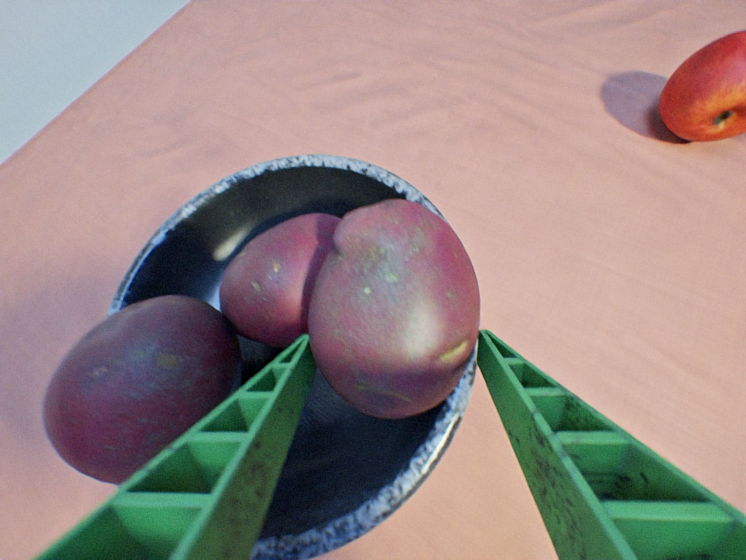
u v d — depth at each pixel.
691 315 0.174
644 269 0.187
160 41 0.375
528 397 0.075
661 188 0.206
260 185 0.189
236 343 0.128
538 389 0.078
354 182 0.180
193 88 0.328
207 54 0.349
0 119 0.367
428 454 0.112
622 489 0.064
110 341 0.095
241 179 0.183
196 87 0.328
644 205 0.203
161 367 0.095
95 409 0.087
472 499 0.156
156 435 0.095
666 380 0.164
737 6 0.259
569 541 0.056
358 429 0.155
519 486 0.155
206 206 0.183
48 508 0.185
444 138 0.250
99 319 0.232
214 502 0.054
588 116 0.238
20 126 0.384
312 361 0.117
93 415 0.087
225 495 0.057
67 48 0.386
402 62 0.294
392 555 0.152
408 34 0.309
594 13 0.281
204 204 0.182
